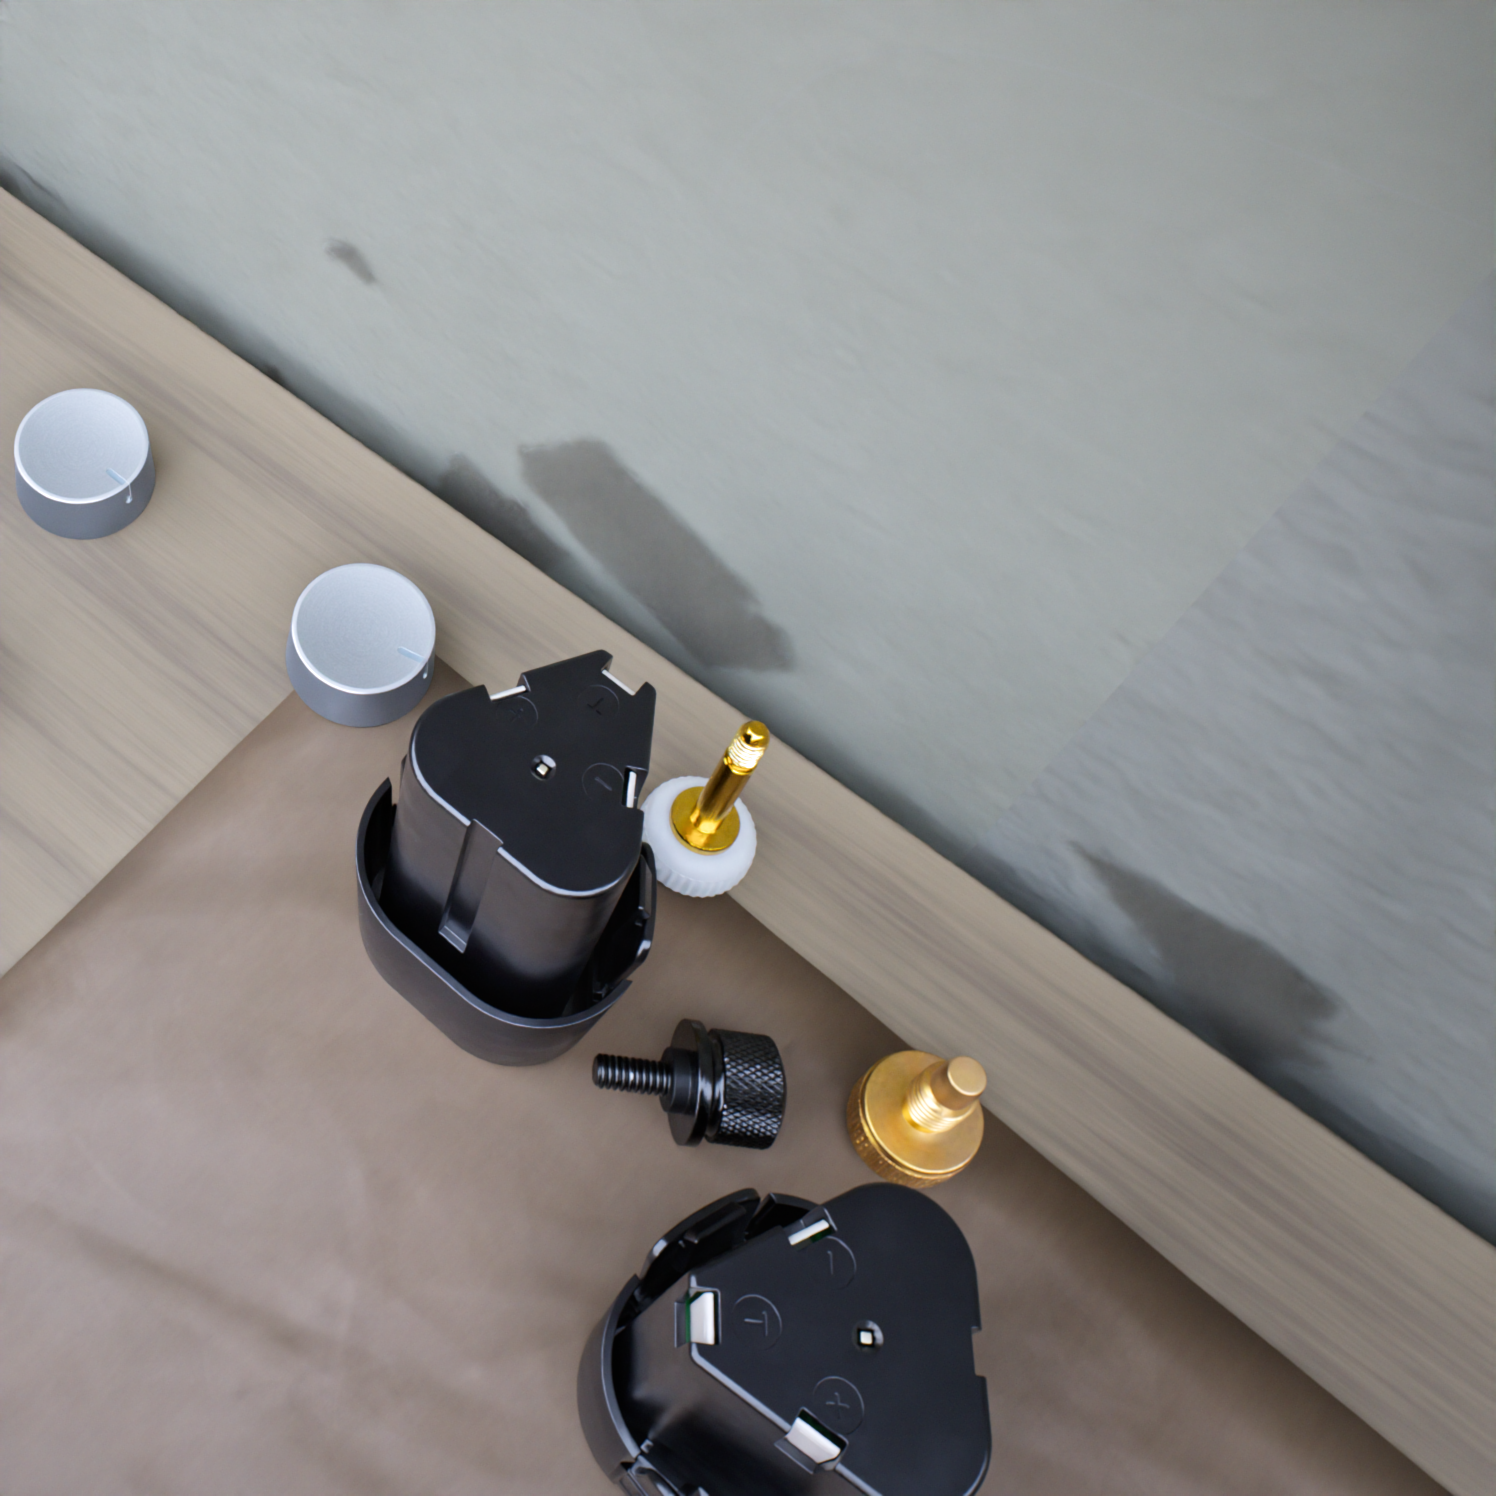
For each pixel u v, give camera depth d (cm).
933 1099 33.3
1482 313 24.2
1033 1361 33.6
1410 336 25.1
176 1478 32.5
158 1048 36.5
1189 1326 33.9
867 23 27.9
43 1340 33.7
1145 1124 35.9
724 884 37.7
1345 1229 34.9
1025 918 38.2
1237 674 31.5
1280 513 28.6
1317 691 30.5
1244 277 26.3
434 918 33.9
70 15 43.5
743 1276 26.3
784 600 39.2
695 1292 27.3
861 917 38.2
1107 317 28.4
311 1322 33.8
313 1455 32.7
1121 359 28.8
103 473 42.3
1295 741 31.6
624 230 34.9
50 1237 34.7
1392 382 25.8
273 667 41.2
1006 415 31.3
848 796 39.6
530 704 31.2
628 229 34.8
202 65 41.0
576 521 42.4
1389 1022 34.7
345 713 39.8
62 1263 34.4
